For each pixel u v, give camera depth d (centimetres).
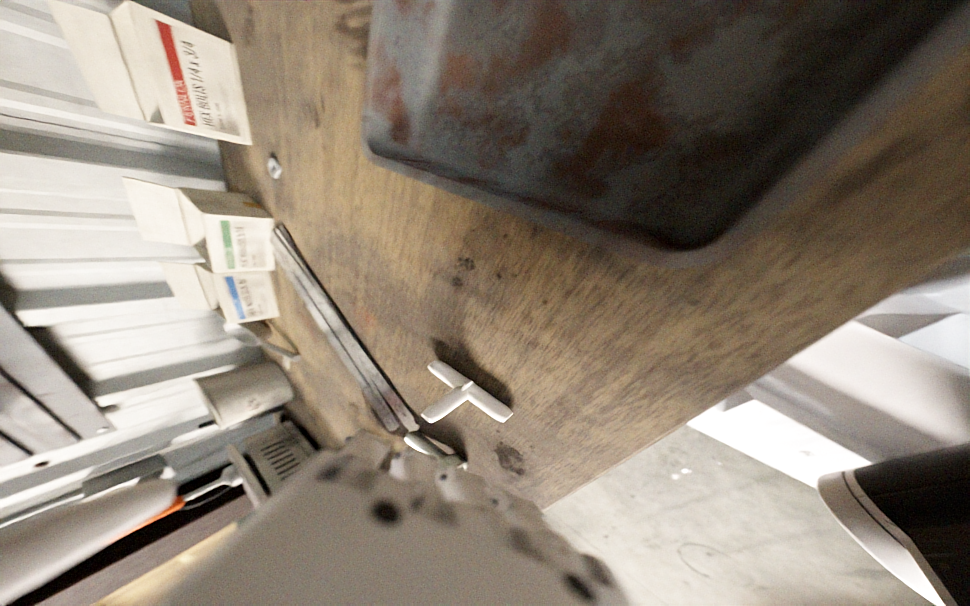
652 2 9.0
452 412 24.1
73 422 45.1
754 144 8.7
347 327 29.7
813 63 7.6
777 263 9.5
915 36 5.9
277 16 20.0
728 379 11.4
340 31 17.1
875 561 80.9
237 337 49.0
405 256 20.7
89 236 35.6
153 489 6.6
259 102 25.4
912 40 5.9
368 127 14.7
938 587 23.1
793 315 9.7
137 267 40.4
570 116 11.4
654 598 135.3
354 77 17.7
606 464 16.5
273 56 21.9
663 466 109.4
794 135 8.0
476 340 19.3
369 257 23.5
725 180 9.4
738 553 103.7
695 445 99.6
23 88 26.7
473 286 17.8
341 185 22.4
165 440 60.0
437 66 14.0
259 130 27.1
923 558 25.0
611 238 9.7
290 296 37.4
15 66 25.9
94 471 53.7
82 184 31.1
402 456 10.3
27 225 31.9
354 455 7.4
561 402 16.8
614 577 6.5
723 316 10.8
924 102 7.0
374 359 29.3
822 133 6.7
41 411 40.7
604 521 137.3
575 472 18.1
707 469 99.9
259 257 34.7
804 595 95.3
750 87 8.4
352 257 25.1
